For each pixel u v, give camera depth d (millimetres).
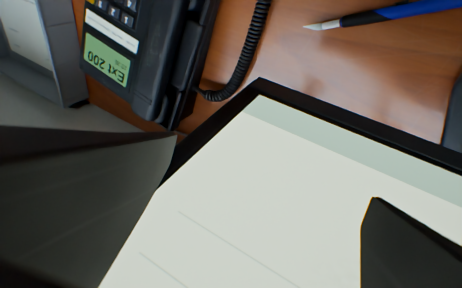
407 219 74
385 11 238
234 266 122
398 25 246
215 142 176
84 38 391
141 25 340
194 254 124
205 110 410
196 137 179
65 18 450
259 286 117
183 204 142
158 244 126
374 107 287
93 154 55
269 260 125
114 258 79
